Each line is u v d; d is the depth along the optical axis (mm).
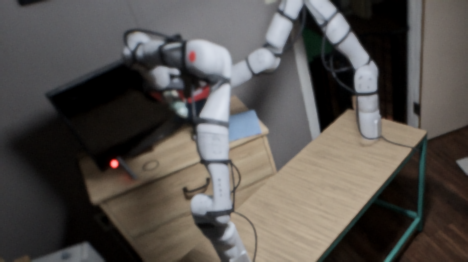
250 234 1557
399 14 4599
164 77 1387
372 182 1701
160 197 1749
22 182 1766
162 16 1679
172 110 1722
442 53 2558
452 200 2596
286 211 1625
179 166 1699
